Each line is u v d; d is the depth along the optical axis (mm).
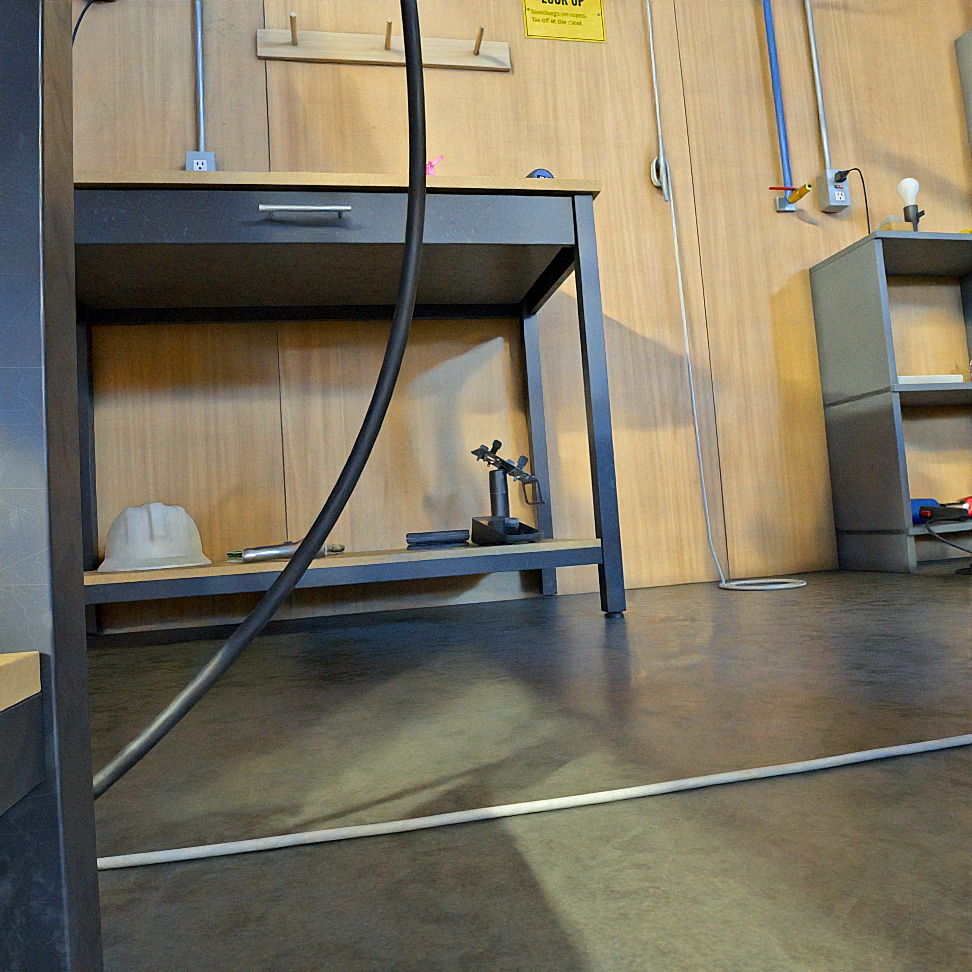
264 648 1397
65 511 312
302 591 1906
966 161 2424
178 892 420
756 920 350
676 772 566
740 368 2197
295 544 1499
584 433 2087
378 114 2043
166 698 982
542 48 2155
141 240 1369
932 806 463
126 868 456
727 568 2139
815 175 2302
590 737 677
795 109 2308
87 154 1885
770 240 2252
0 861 280
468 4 2121
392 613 1874
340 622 1750
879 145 2360
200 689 412
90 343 1811
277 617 1889
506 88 2123
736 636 1165
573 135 2152
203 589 1347
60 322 317
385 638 1426
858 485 2105
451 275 1717
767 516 2177
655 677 911
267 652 1343
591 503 2075
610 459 1513
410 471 1984
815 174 2303
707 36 2267
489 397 2042
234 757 687
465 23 2115
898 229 2003
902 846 413
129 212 1368
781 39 2319
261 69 1989
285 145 1986
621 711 761
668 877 400
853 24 2379
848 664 899
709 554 2132
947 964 302
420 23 2088
